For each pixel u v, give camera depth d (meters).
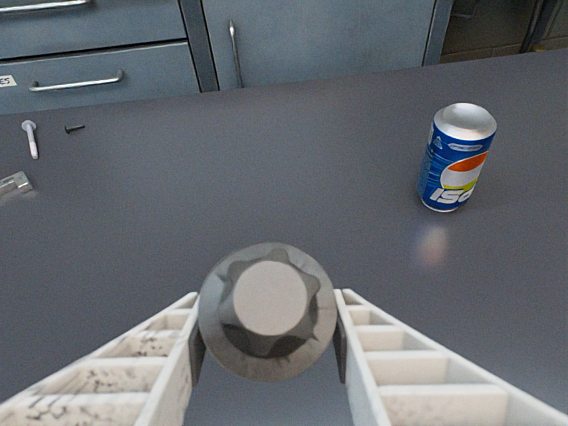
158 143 0.619
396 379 0.069
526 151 0.561
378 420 0.053
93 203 0.541
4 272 0.474
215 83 0.954
